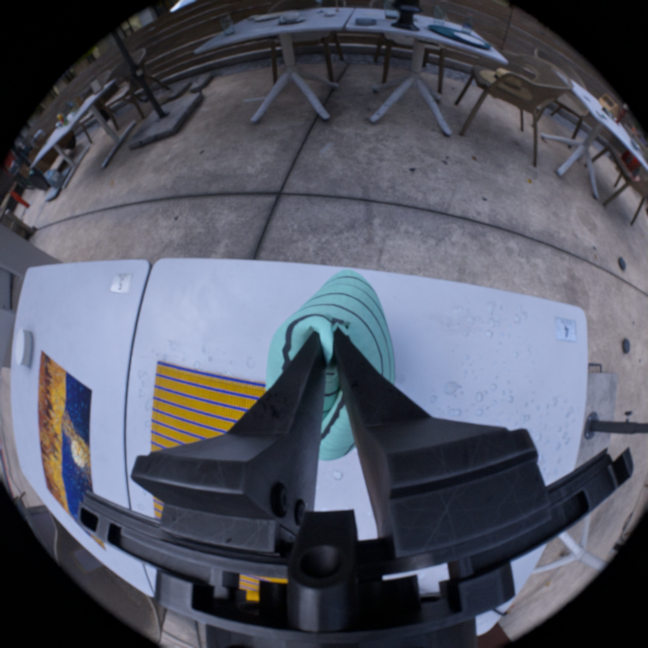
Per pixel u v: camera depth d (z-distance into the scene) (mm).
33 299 406
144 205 1327
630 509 601
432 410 315
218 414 323
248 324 350
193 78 1764
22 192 2050
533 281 1094
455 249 1145
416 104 1400
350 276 229
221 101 1536
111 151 1503
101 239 1310
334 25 624
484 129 1337
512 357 321
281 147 1335
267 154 1329
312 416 83
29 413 335
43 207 1617
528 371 315
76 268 402
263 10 1050
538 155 1287
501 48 1056
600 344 993
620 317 1009
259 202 1251
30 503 821
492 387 315
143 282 376
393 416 61
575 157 1068
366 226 1188
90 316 372
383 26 615
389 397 67
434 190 1220
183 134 1466
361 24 615
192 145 1417
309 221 1208
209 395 329
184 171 1358
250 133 1389
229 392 328
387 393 69
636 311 1001
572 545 540
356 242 1173
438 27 636
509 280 1101
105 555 255
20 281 686
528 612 542
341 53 1491
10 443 993
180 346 349
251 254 1189
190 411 325
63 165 1787
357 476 302
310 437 80
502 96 891
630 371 925
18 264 659
